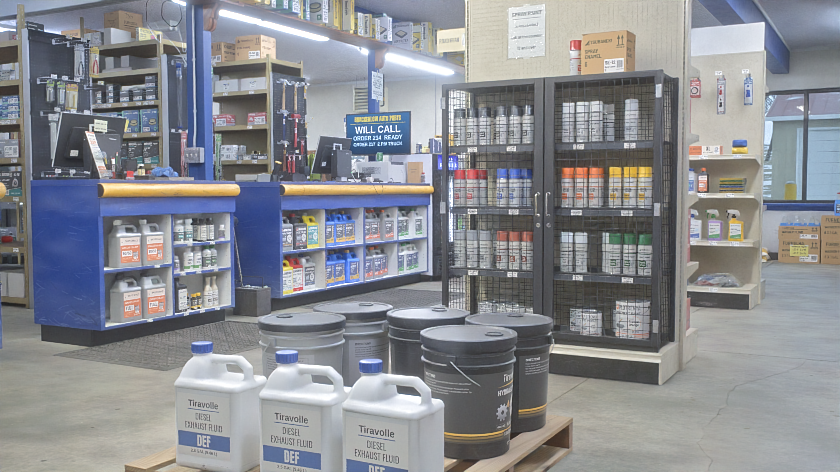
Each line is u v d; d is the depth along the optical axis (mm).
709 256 7225
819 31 10026
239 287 6531
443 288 4676
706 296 6853
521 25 4789
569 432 3073
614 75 4165
